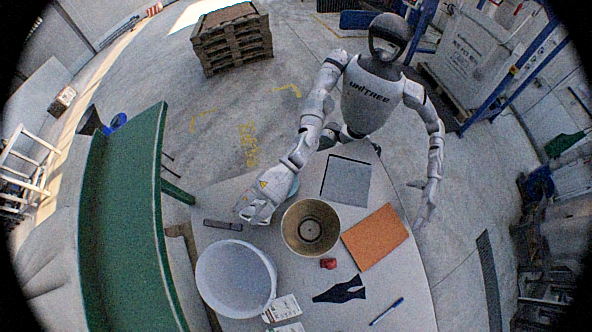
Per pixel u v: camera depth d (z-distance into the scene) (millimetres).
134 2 5533
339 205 607
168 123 1881
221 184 646
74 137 2139
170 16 4765
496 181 1450
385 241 540
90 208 172
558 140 976
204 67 2009
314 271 525
